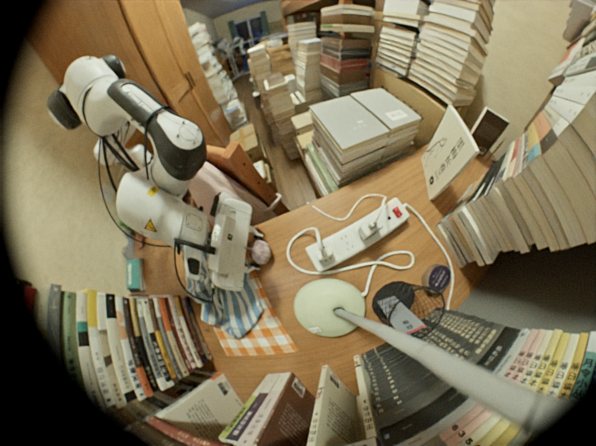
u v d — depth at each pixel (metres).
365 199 0.374
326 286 0.234
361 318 0.117
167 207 0.121
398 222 0.305
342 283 0.242
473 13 0.138
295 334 0.177
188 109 0.559
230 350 0.107
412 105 0.590
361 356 0.131
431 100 0.479
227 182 0.356
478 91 1.006
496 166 0.215
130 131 0.179
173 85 0.388
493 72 0.705
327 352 0.148
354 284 0.258
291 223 0.343
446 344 0.068
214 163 0.386
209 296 0.192
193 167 0.153
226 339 0.127
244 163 0.344
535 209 0.063
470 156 0.203
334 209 0.362
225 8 1.901
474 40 0.210
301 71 0.990
